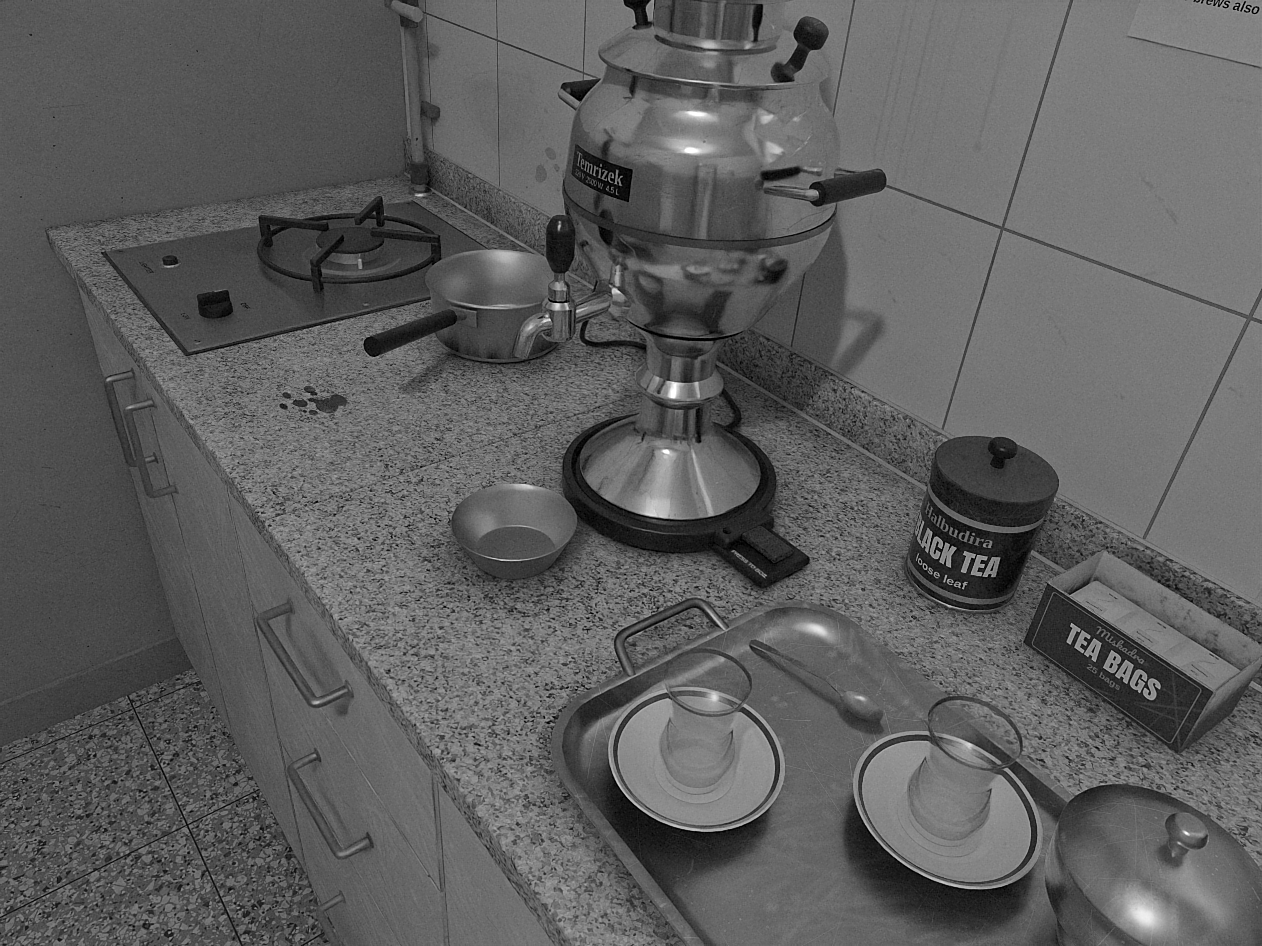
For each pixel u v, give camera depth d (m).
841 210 0.935
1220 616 0.754
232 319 1.143
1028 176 0.776
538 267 1.182
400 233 1.290
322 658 0.900
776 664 0.733
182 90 1.370
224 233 1.358
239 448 0.931
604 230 0.692
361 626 0.742
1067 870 0.511
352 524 0.845
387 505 0.870
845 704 0.697
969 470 0.759
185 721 1.749
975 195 0.818
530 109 1.299
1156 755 0.687
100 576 1.654
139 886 1.488
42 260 1.366
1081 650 0.729
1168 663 0.673
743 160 0.644
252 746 1.440
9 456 1.467
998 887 0.590
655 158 0.649
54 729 1.719
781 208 0.668
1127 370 0.761
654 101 0.652
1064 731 0.699
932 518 0.782
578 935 0.551
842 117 0.900
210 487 1.074
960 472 0.757
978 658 0.755
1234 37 0.637
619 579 0.806
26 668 1.653
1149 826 0.516
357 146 1.565
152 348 1.082
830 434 1.019
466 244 1.382
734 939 0.552
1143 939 0.480
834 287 0.971
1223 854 0.508
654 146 0.648
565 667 0.720
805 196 0.620
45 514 1.543
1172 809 0.530
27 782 1.628
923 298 0.891
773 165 0.651
